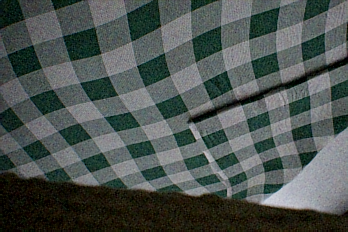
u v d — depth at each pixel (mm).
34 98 246
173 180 388
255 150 390
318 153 445
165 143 337
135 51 250
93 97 268
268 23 270
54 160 304
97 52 238
